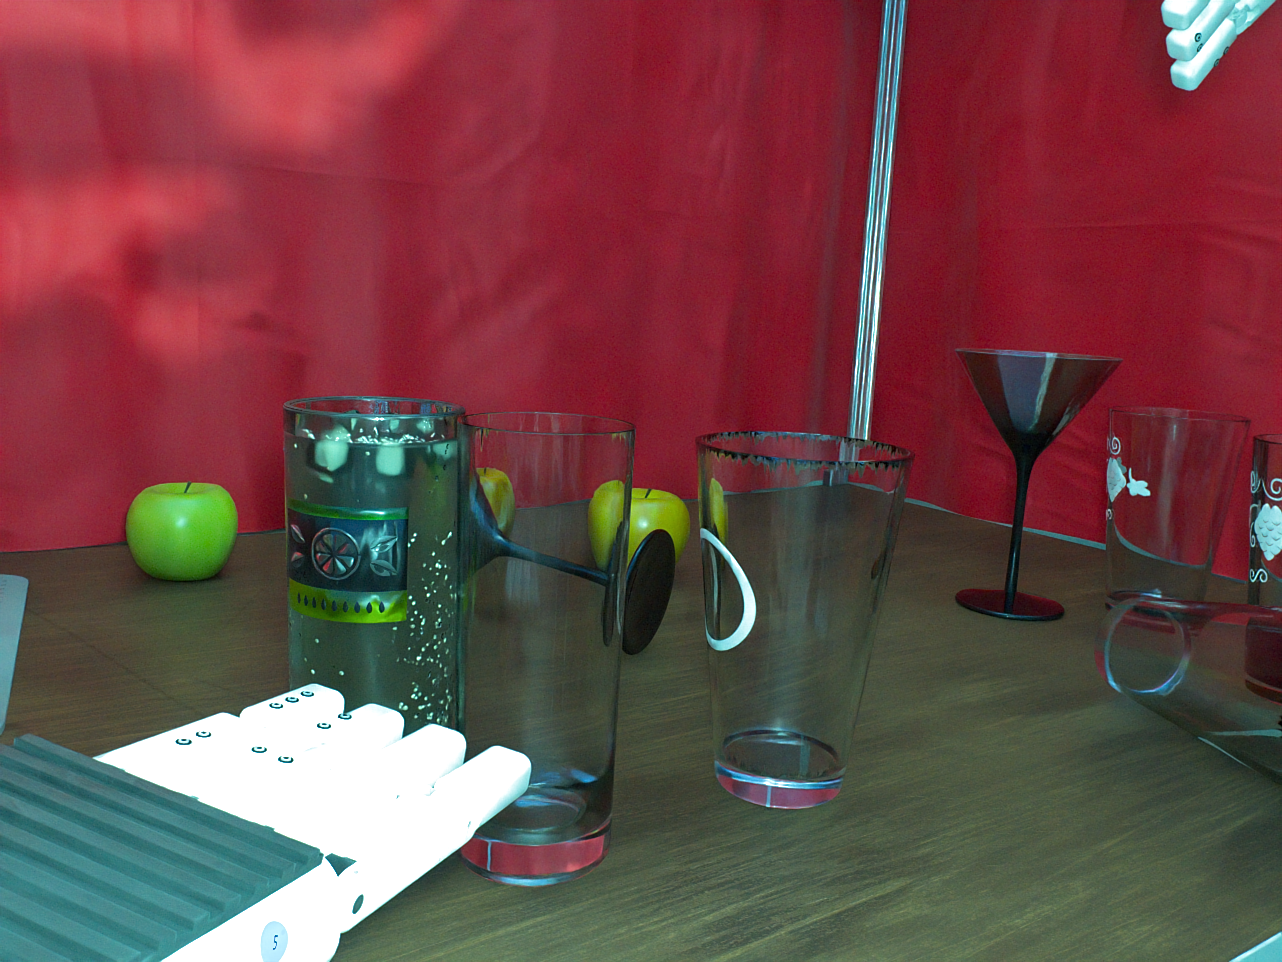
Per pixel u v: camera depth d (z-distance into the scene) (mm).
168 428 829
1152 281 934
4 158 728
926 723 533
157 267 806
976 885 383
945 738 515
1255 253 855
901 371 1182
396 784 254
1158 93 920
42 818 184
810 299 1154
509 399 973
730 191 1072
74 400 776
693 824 417
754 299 1121
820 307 1169
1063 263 1006
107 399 791
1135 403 954
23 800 191
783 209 1121
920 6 1131
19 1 718
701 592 754
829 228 1161
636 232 1030
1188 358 904
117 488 806
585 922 348
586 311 1007
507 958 327
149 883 173
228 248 823
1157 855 411
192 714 498
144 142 785
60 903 162
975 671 615
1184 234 904
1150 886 388
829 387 1213
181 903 167
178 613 647
